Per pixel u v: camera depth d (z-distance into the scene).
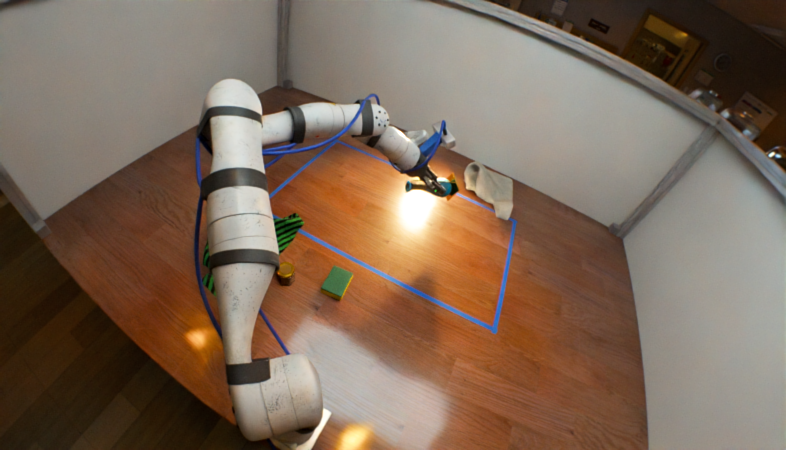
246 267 0.345
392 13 1.114
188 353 0.597
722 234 0.663
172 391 1.125
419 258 0.915
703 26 3.330
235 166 0.385
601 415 0.651
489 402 0.650
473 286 0.880
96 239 0.723
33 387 0.932
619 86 0.908
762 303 0.471
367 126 0.630
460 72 1.154
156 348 0.584
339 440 0.547
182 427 1.040
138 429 0.981
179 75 0.982
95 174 0.836
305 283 0.785
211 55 1.069
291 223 0.878
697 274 0.709
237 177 0.378
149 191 0.884
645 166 1.016
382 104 1.398
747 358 0.456
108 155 0.856
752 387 0.416
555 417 0.639
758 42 2.985
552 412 0.648
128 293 0.649
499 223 1.098
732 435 0.407
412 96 1.310
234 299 0.331
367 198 1.053
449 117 1.296
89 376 1.051
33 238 1.399
